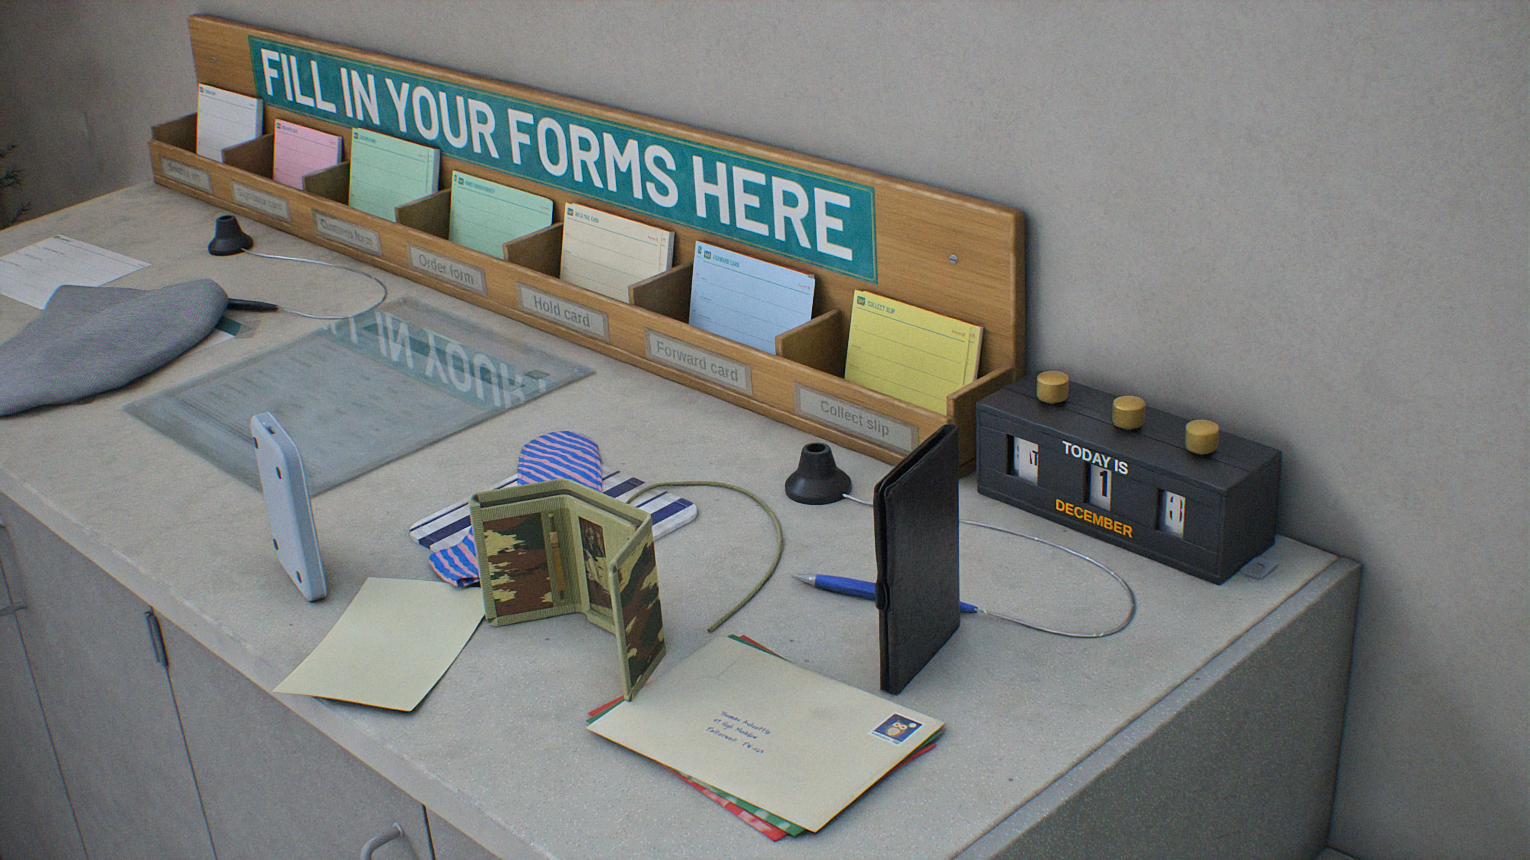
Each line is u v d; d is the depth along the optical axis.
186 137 2.322
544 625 1.314
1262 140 1.258
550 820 1.113
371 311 1.865
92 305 1.896
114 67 2.534
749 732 1.169
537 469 1.514
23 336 1.860
